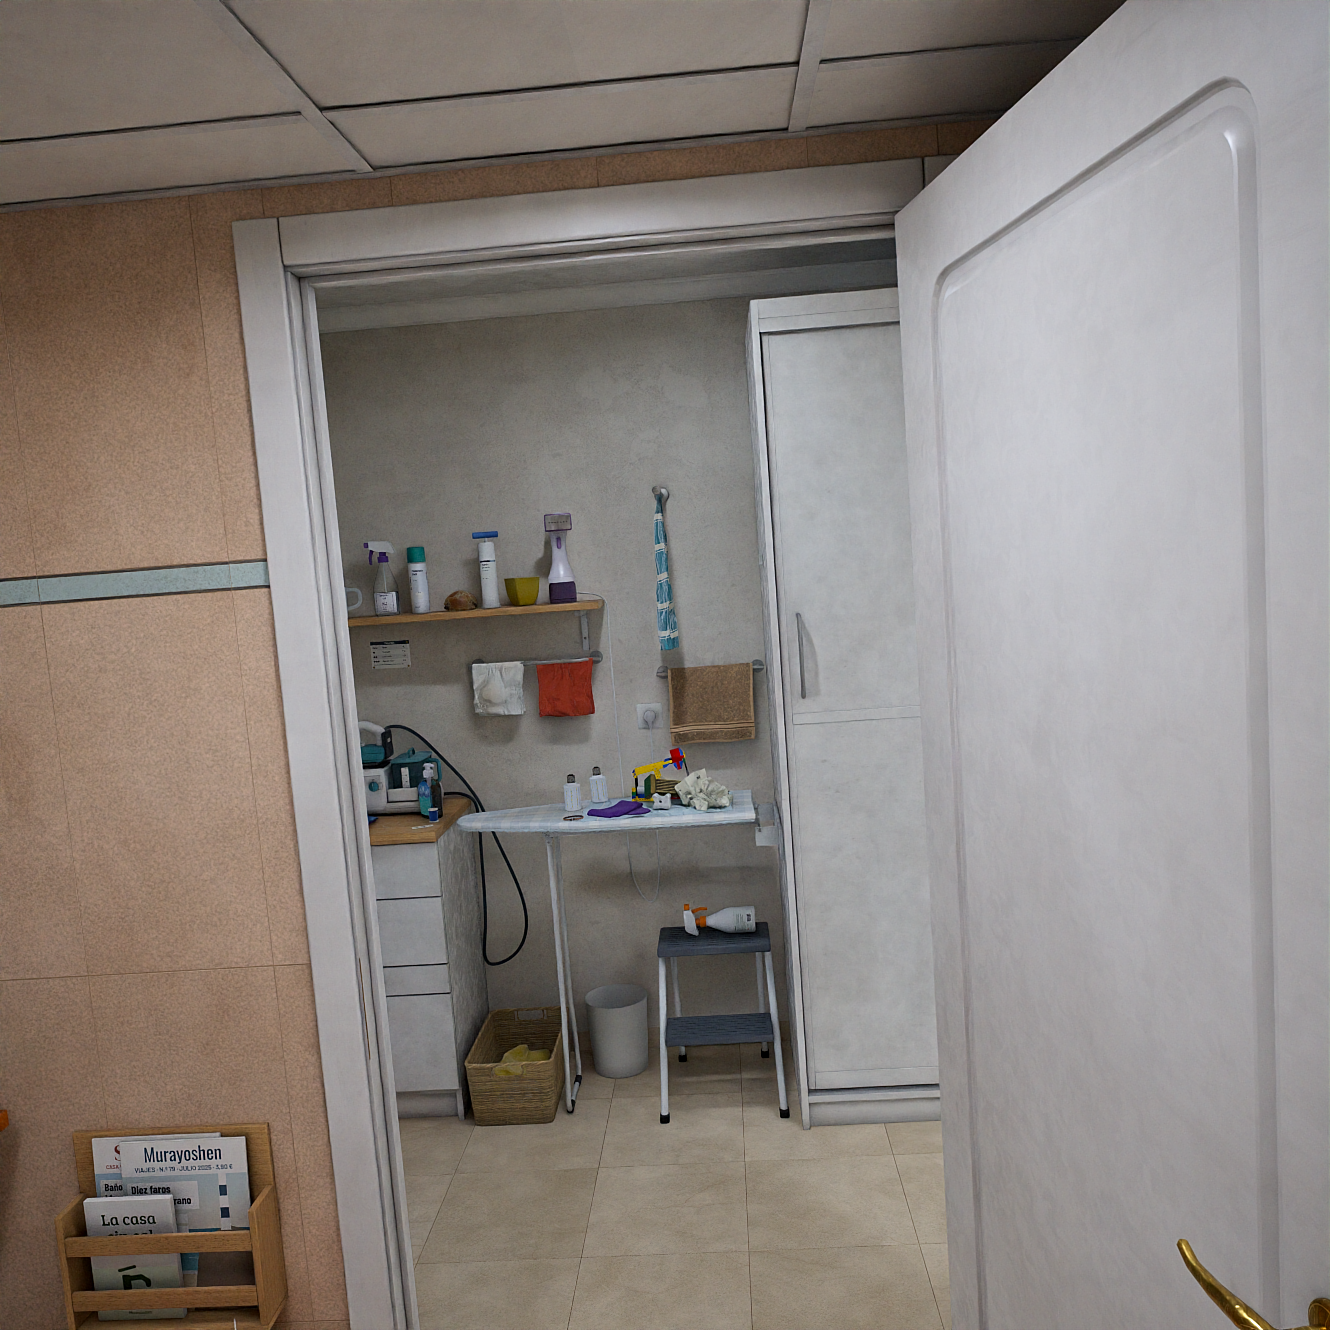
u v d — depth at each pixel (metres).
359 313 3.628
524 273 3.354
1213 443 0.932
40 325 1.708
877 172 1.613
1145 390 1.024
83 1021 1.819
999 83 1.496
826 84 1.458
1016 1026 1.434
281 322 1.676
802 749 3.146
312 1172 1.826
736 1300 2.527
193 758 1.766
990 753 1.442
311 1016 1.799
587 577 3.709
